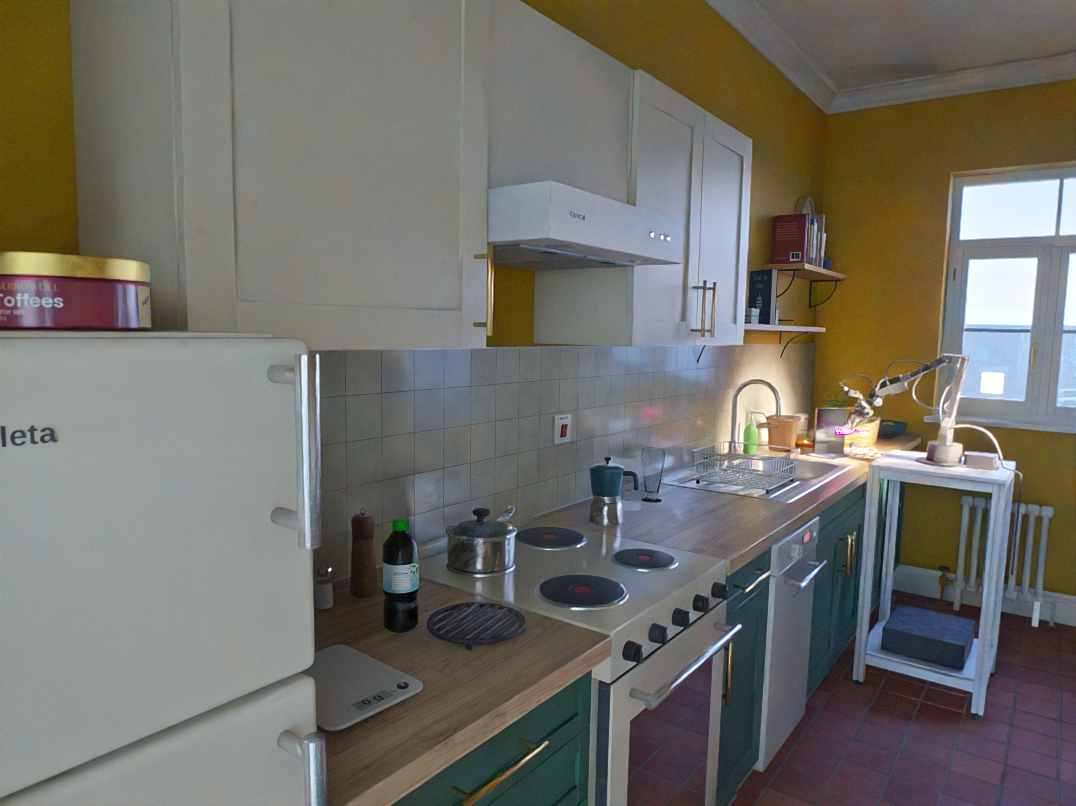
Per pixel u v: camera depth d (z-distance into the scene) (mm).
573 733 1301
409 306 1255
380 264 1195
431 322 1290
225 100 948
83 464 550
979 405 3985
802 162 3897
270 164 1018
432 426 1755
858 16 3112
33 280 643
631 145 1840
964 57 3532
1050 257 3731
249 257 1004
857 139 4108
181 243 926
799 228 3452
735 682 2003
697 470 2881
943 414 4097
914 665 2896
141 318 727
